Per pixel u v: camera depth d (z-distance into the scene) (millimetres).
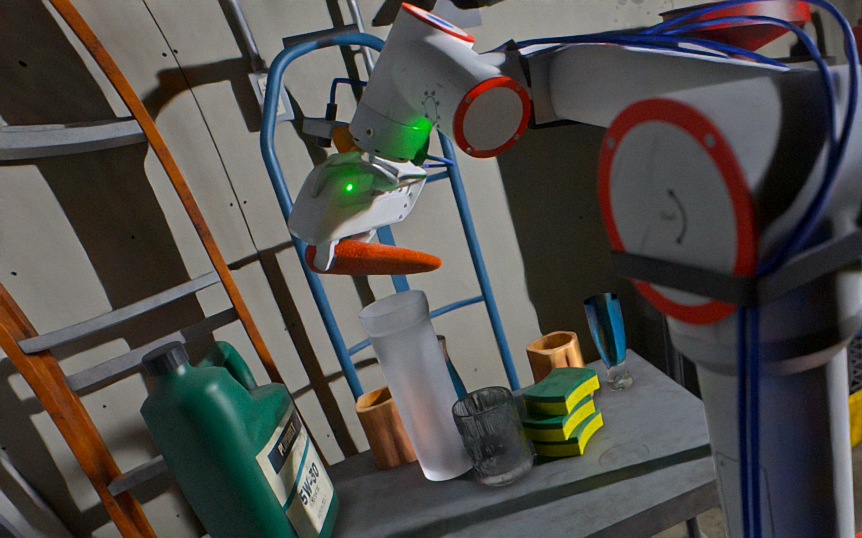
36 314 1099
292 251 1388
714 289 327
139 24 1037
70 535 1260
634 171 335
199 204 1212
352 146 626
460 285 1701
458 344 1766
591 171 1798
